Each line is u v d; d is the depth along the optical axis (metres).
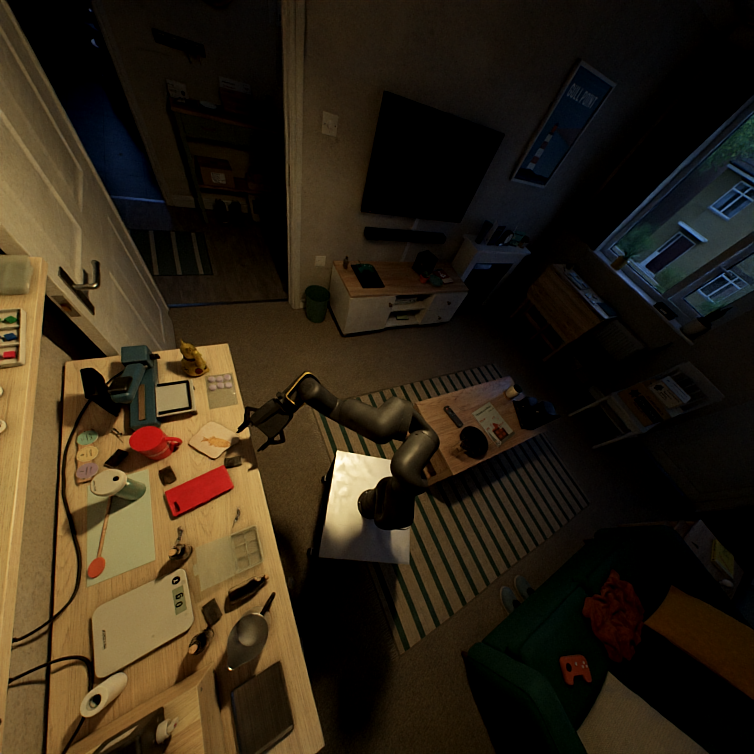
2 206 0.589
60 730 0.533
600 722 1.046
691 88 1.944
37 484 0.673
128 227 2.212
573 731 0.932
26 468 0.443
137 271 1.432
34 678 0.549
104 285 0.984
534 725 0.958
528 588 1.663
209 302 2.086
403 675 1.328
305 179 1.543
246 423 0.815
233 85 2.024
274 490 1.565
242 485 0.846
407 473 0.603
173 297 2.009
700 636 1.257
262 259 2.514
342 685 1.243
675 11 1.574
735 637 1.231
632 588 1.387
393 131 1.456
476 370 2.658
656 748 0.951
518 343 3.137
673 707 1.236
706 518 2.387
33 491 0.657
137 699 0.580
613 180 2.403
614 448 2.714
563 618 1.289
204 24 1.773
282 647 0.690
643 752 0.949
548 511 2.080
